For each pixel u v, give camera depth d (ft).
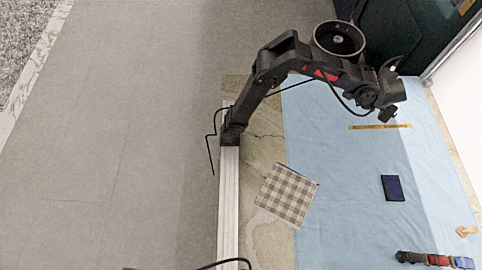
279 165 3.044
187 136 6.323
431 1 4.328
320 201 2.858
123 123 6.470
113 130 6.372
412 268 2.552
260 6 8.676
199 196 5.635
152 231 5.278
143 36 7.932
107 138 6.266
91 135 6.298
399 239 2.679
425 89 3.622
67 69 7.274
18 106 6.669
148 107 6.705
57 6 8.556
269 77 1.983
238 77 3.673
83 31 8.006
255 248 2.625
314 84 3.630
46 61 7.405
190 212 5.471
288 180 2.956
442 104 3.411
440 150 3.172
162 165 5.960
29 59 7.436
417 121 3.366
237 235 2.590
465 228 2.693
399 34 5.217
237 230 2.613
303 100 3.498
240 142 3.191
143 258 5.038
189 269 4.961
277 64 1.867
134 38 7.887
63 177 5.786
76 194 5.610
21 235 5.200
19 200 5.529
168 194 5.645
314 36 6.173
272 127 3.297
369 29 6.431
